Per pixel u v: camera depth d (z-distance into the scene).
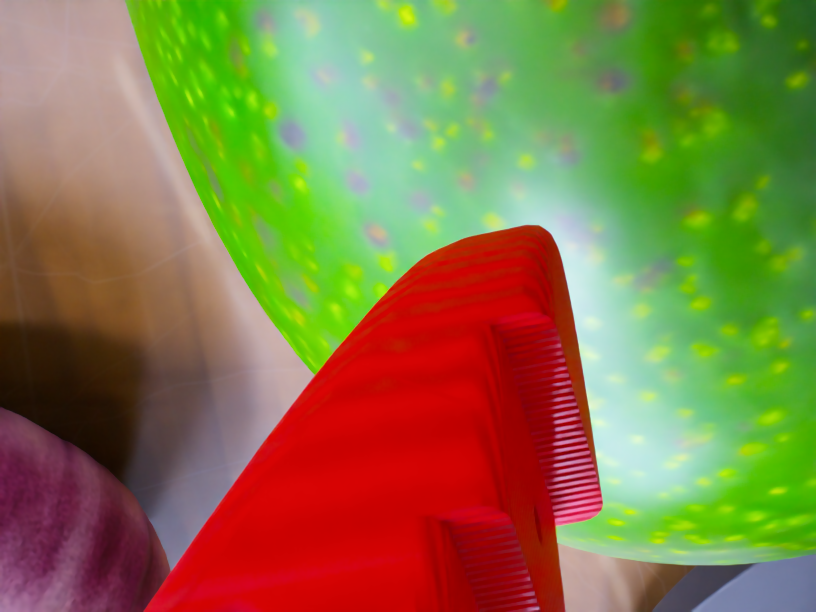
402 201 0.108
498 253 0.078
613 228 0.104
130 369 0.205
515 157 0.103
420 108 0.104
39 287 0.197
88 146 0.186
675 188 0.103
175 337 0.202
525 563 0.067
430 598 0.063
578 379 0.080
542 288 0.075
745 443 0.114
